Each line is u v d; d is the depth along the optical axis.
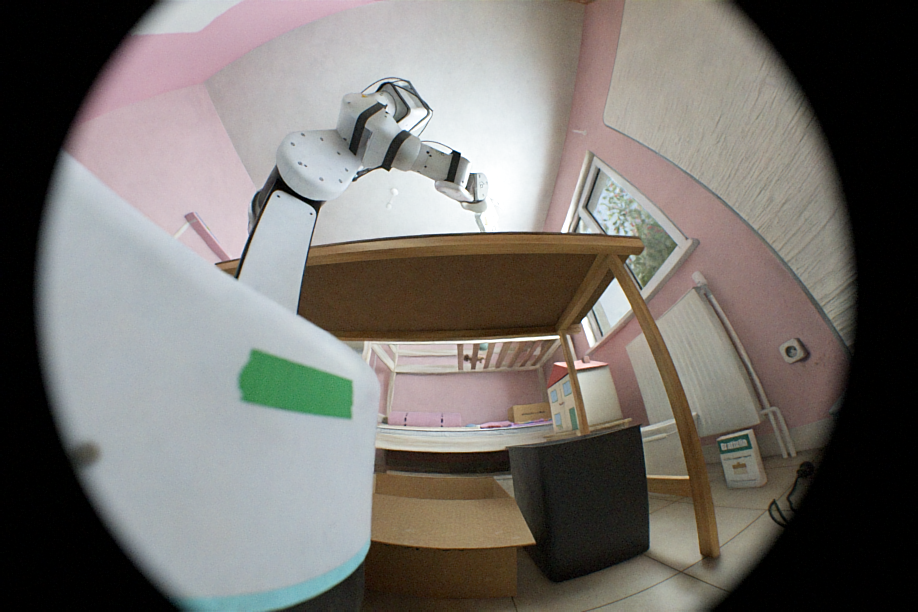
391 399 2.550
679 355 0.692
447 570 0.228
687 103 0.410
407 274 0.686
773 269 0.304
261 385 0.073
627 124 0.795
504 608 0.158
